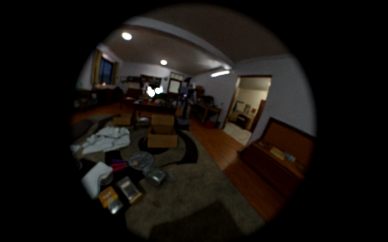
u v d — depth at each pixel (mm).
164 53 2305
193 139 1516
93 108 1378
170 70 4299
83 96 956
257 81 2468
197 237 192
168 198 441
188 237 189
